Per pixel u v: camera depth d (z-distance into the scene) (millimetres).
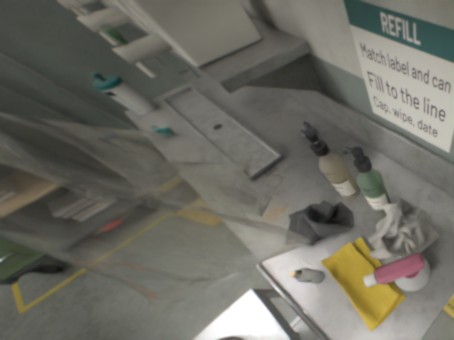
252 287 1292
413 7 242
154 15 315
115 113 1361
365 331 395
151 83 1404
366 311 393
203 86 796
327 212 490
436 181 522
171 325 1203
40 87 1120
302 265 458
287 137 652
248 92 771
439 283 433
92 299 1282
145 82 1382
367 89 421
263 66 395
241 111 719
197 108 726
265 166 577
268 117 700
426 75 301
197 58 375
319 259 464
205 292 1285
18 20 986
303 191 553
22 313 1253
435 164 461
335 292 430
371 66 360
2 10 949
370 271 436
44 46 1066
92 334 1191
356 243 471
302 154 616
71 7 489
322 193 548
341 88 490
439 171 473
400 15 256
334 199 538
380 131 505
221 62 393
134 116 720
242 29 398
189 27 347
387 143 532
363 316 388
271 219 515
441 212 513
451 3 215
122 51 343
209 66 387
